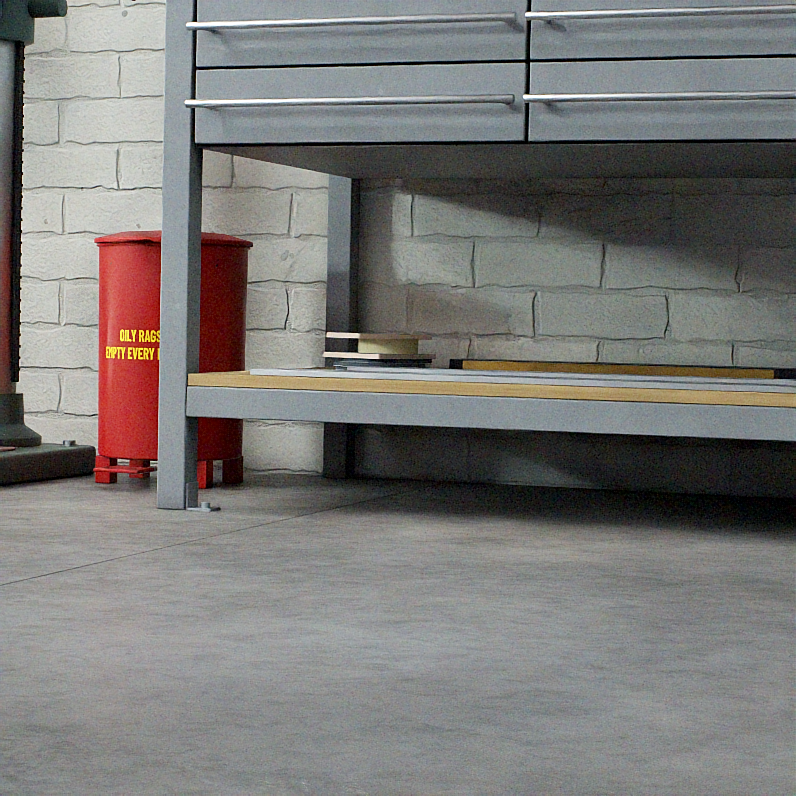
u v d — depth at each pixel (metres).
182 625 1.868
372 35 2.812
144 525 2.720
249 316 3.668
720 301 3.379
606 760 1.335
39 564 2.285
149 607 1.975
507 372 2.935
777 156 2.851
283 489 3.317
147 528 2.684
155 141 3.720
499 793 1.237
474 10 2.761
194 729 1.406
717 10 2.605
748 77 2.638
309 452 3.637
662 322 3.413
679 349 3.405
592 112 2.710
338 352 3.277
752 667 1.706
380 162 3.136
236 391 2.898
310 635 1.827
